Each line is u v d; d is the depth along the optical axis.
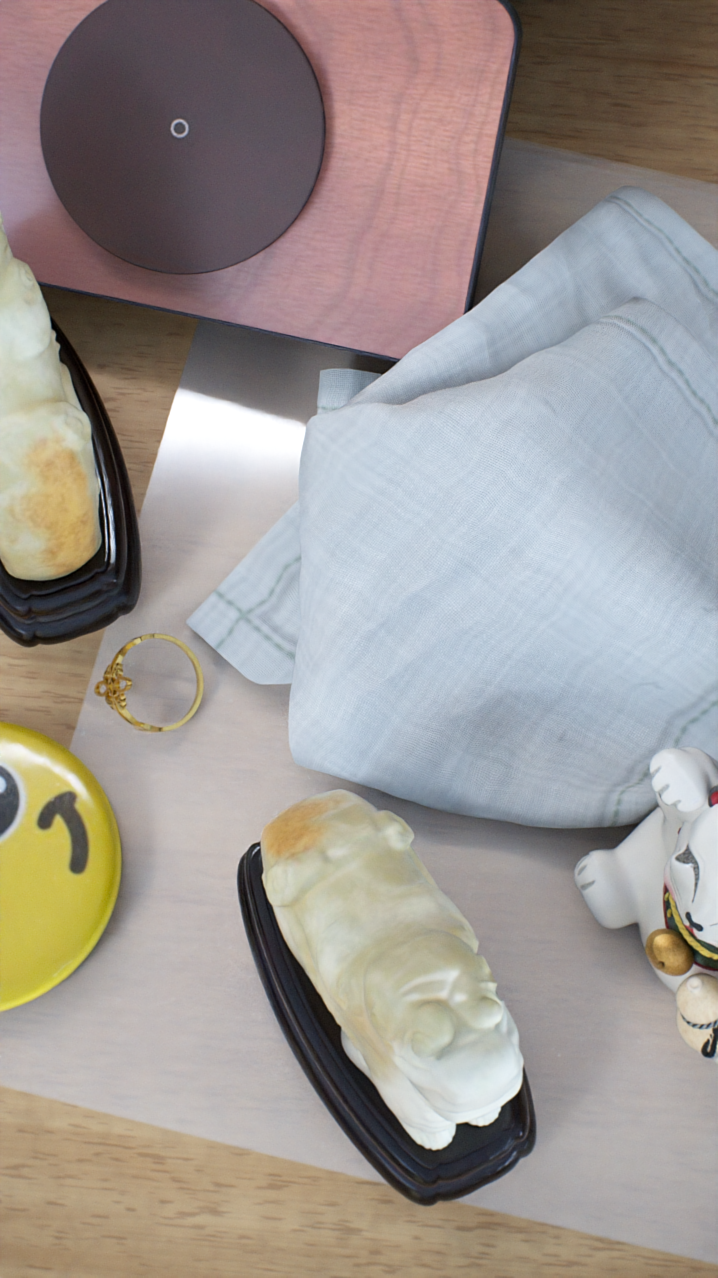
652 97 0.623
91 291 0.586
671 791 0.514
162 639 0.572
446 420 0.554
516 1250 0.540
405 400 0.571
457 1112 0.473
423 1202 0.532
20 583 0.560
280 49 0.562
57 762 0.563
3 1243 0.540
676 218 0.600
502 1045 0.468
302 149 0.565
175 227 0.574
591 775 0.562
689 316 0.590
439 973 0.475
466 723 0.562
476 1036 0.471
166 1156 0.546
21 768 0.562
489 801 0.560
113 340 0.604
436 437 0.554
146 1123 0.548
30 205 0.584
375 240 0.571
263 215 0.570
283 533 0.579
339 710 0.557
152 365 0.602
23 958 0.549
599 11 0.631
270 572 0.578
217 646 0.575
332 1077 0.530
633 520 0.562
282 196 0.568
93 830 0.557
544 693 0.567
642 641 0.563
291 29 0.565
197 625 0.578
